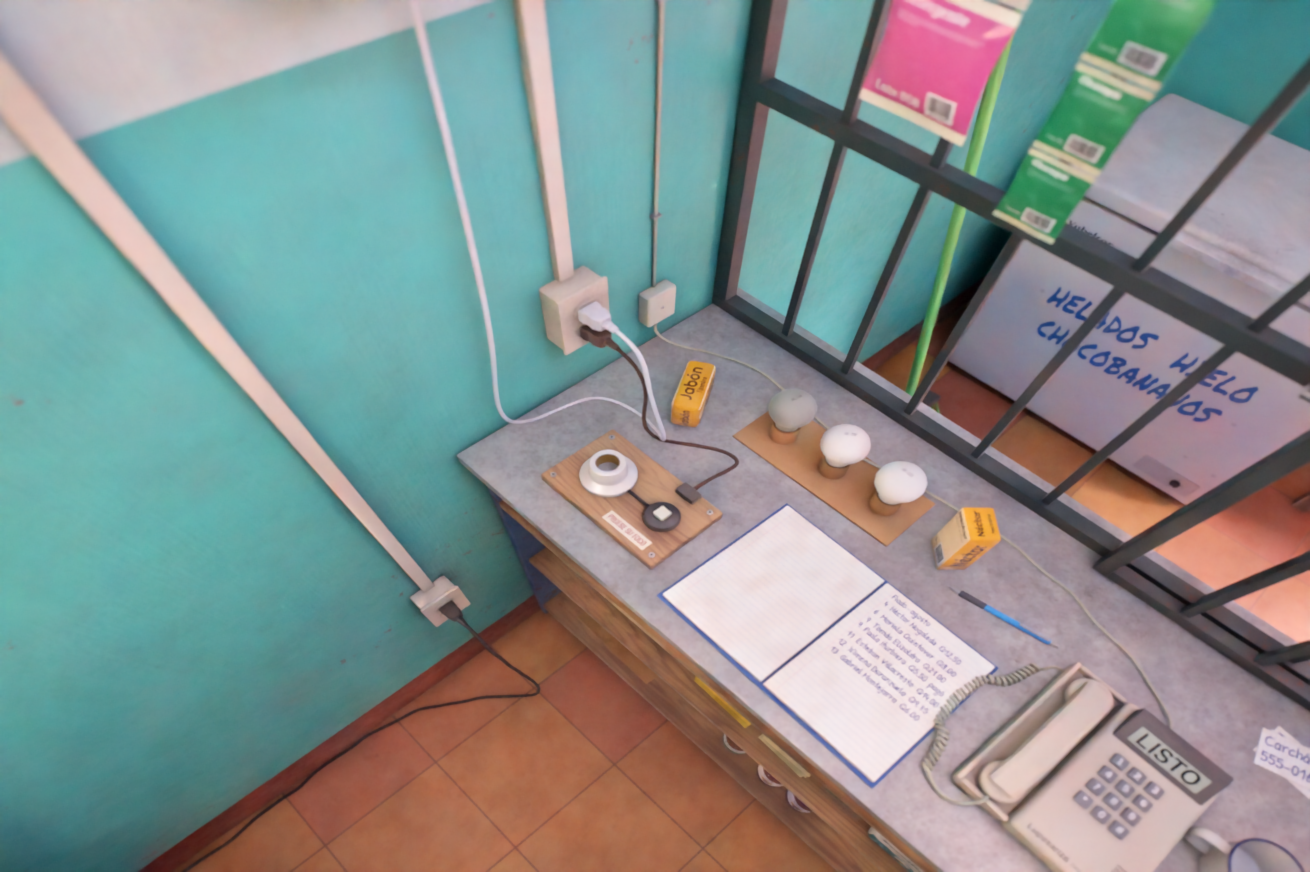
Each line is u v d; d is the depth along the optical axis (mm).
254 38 502
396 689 1586
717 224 1083
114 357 604
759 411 1127
